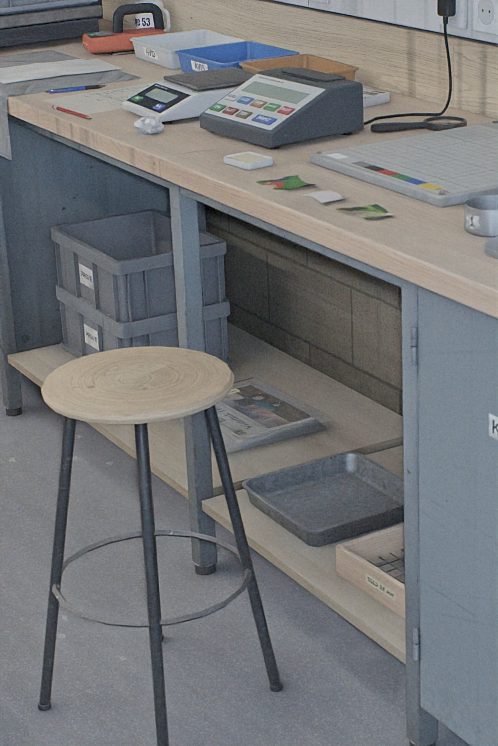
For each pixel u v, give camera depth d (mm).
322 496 3275
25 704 2918
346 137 3070
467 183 2628
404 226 2471
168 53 3816
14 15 4149
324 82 3069
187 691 2935
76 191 4179
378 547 2988
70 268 4042
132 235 4188
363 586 2893
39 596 3299
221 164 2907
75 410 2582
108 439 4057
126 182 4243
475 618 2465
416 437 2503
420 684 2653
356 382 3914
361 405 3737
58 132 3386
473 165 2741
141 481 2617
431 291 2381
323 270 3939
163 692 2690
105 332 3929
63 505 2760
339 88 3028
